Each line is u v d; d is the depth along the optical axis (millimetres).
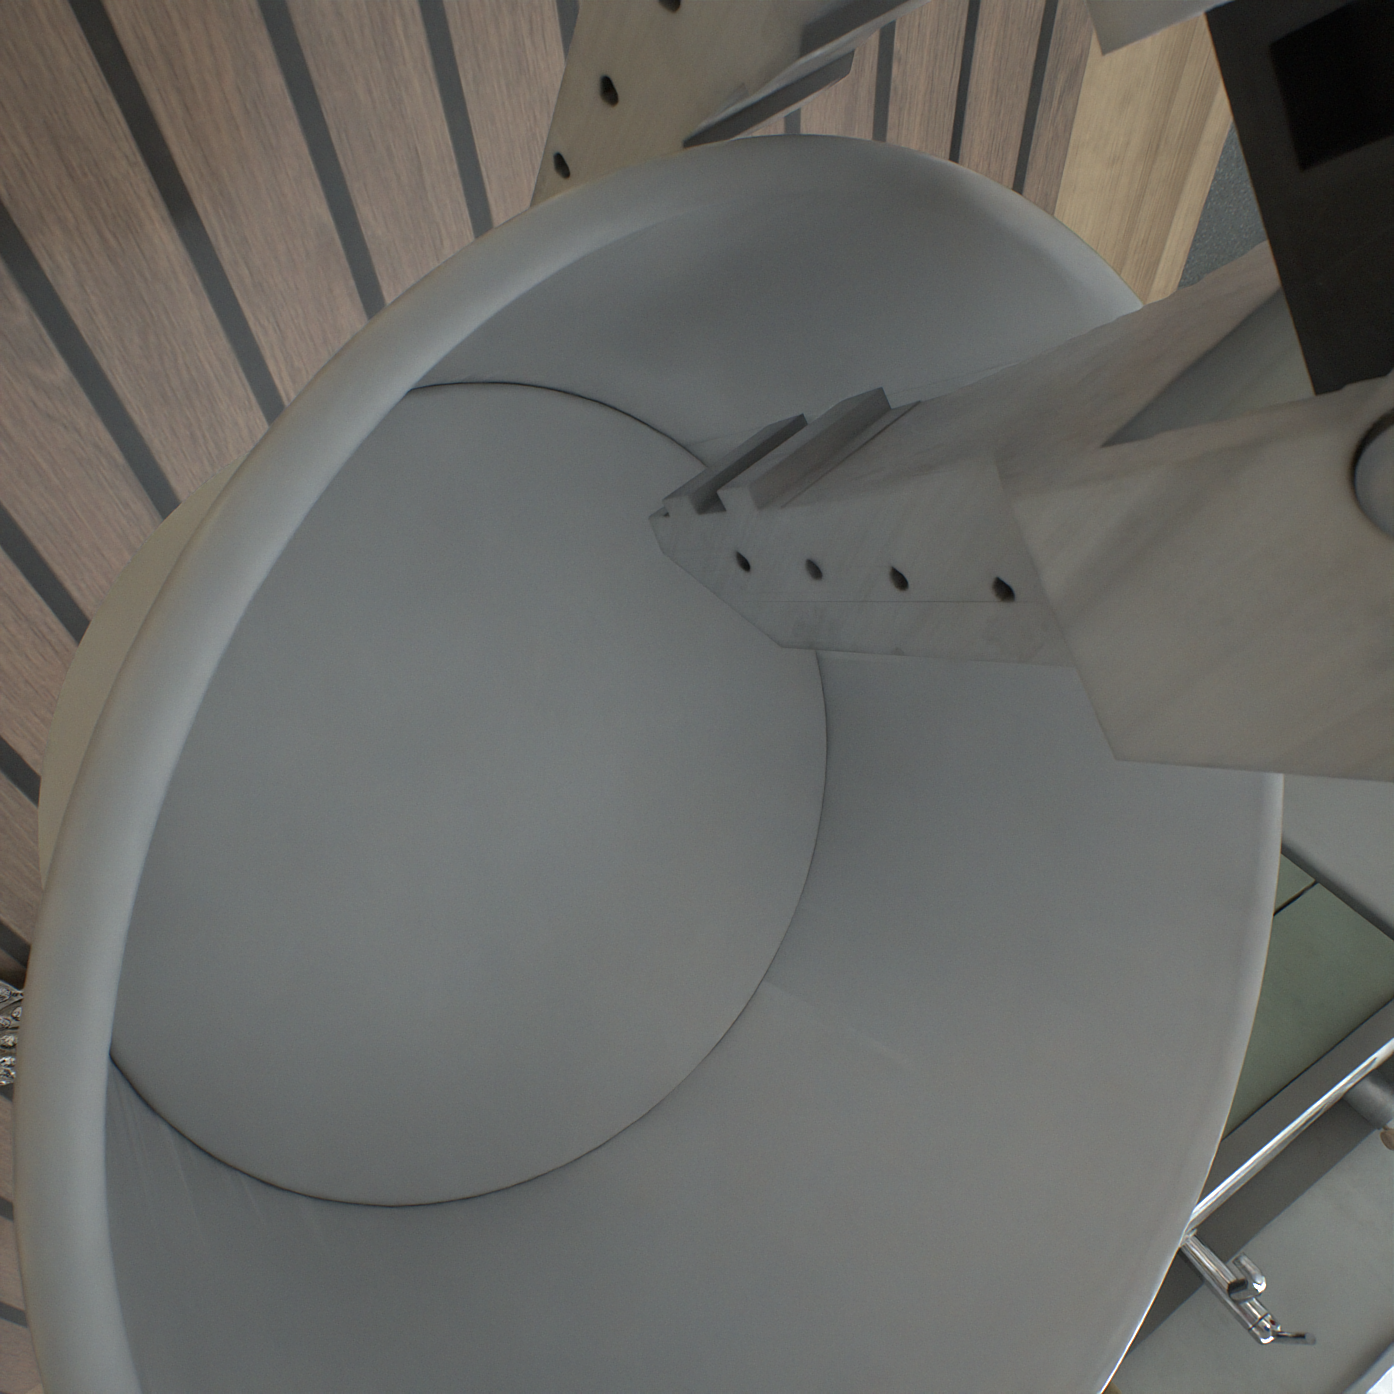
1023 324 98
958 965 143
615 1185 139
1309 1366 1717
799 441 98
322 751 117
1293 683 53
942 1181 128
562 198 63
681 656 144
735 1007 157
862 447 95
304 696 116
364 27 183
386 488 119
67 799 84
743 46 67
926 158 79
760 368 117
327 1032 121
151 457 206
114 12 165
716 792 150
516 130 206
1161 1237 115
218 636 54
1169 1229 115
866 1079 142
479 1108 134
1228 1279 1682
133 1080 111
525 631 130
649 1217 134
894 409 101
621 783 141
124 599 97
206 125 179
